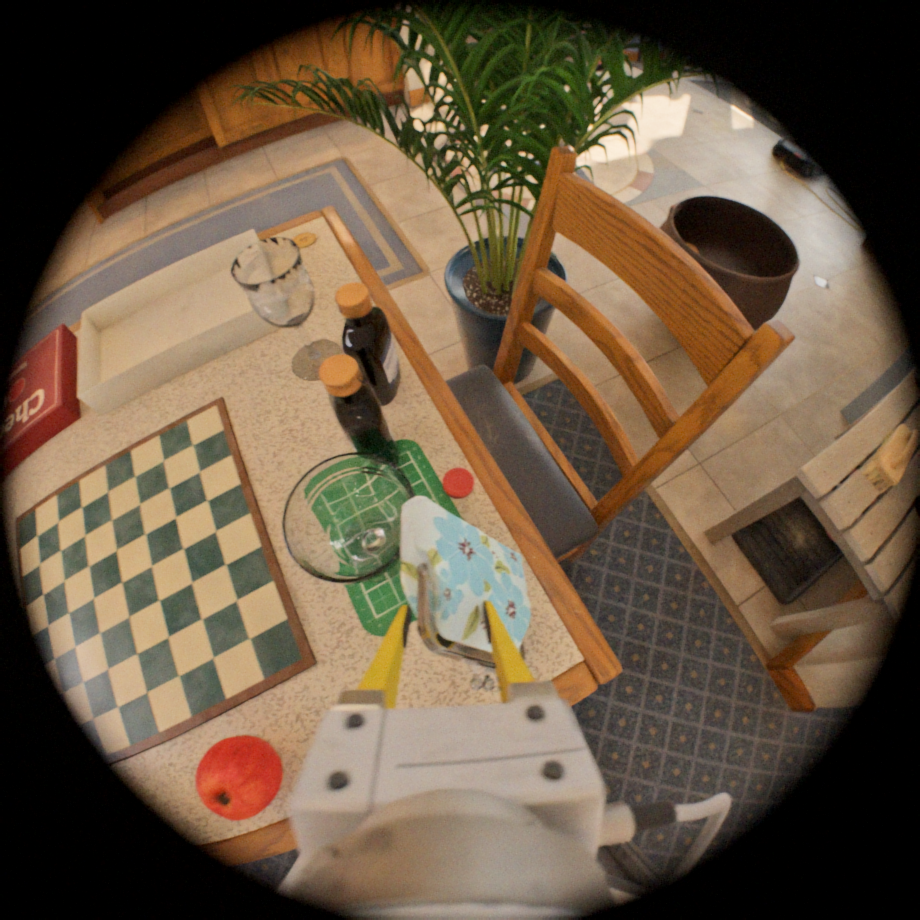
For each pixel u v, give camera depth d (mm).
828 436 1258
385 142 2173
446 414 463
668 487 1206
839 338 1445
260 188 2031
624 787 881
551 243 595
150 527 411
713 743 907
